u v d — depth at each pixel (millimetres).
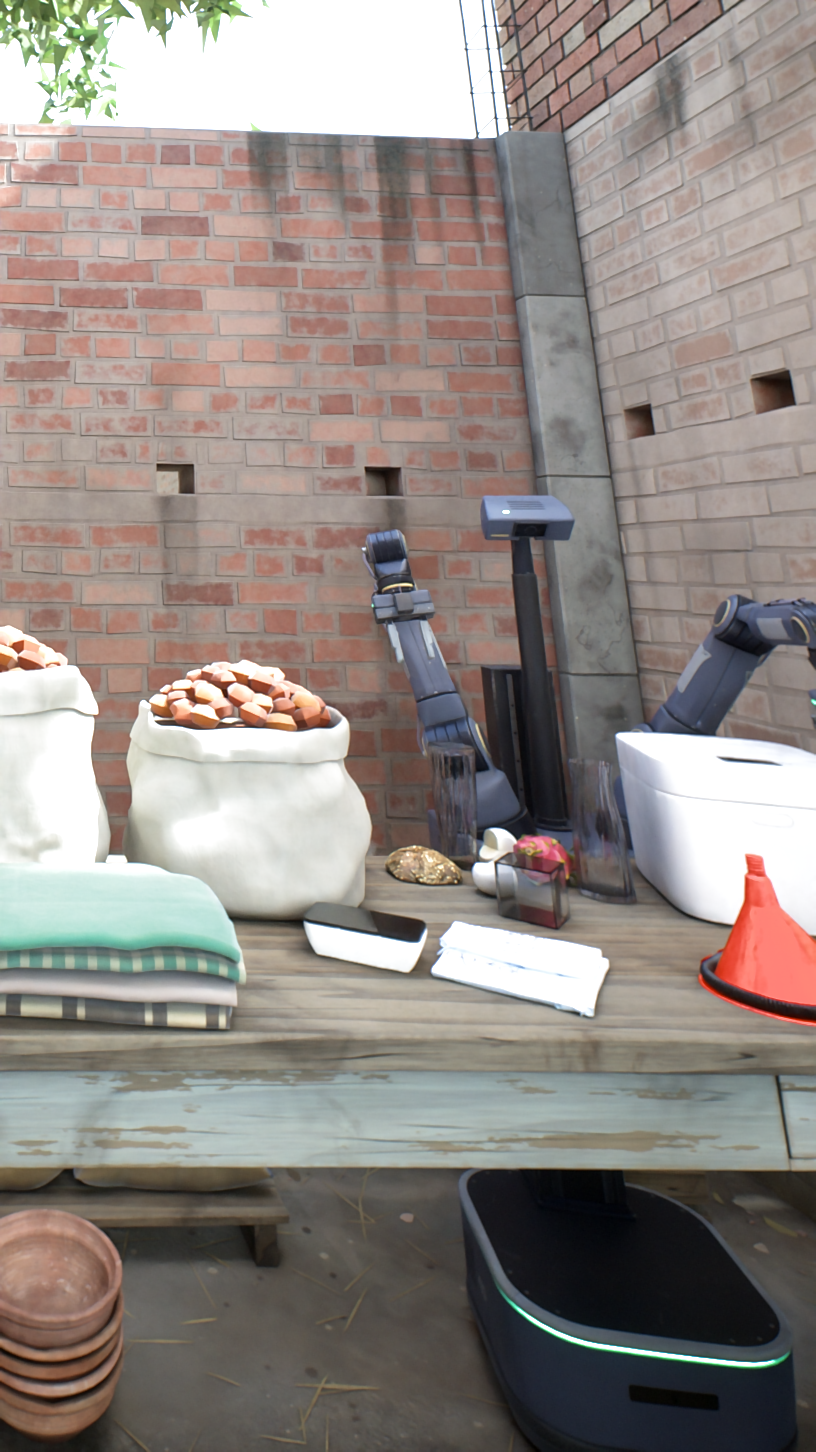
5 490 3026
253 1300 2023
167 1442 1697
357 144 3348
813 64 2336
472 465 3094
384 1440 1707
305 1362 1871
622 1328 1642
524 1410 1673
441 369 3168
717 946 1345
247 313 3189
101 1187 2218
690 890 1450
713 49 2648
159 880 1271
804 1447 1650
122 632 2936
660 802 1505
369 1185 2402
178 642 2934
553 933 1377
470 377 3164
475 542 3037
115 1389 1803
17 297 3171
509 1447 1693
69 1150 1067
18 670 1520
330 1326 1959
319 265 3238
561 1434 1622
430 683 2061
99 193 3267
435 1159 1078
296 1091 1088
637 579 2911
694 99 2713
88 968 1085
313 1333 1941
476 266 3258
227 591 2974
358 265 3243
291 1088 1089
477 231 3285
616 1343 1620
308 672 2927
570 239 3218
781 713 2397
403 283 3232
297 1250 2171
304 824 1427
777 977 1156
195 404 3110
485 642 2966
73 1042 1048
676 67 2789
